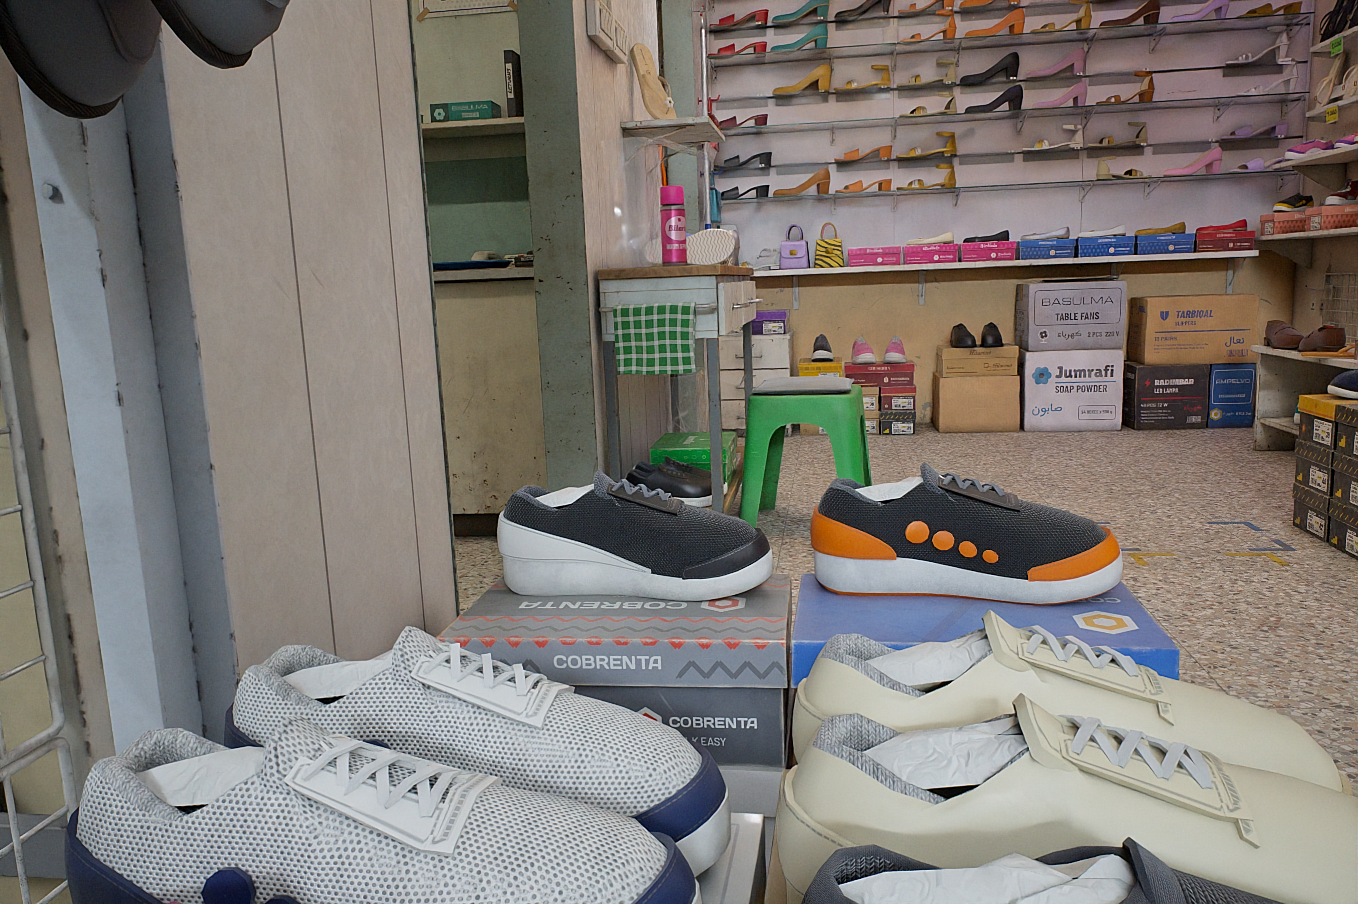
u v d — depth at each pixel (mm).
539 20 2284
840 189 4807
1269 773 424
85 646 679
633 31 2991
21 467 640
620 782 466
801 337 4978
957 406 4593
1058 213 4687
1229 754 471
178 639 832
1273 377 3840
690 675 821
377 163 1290
